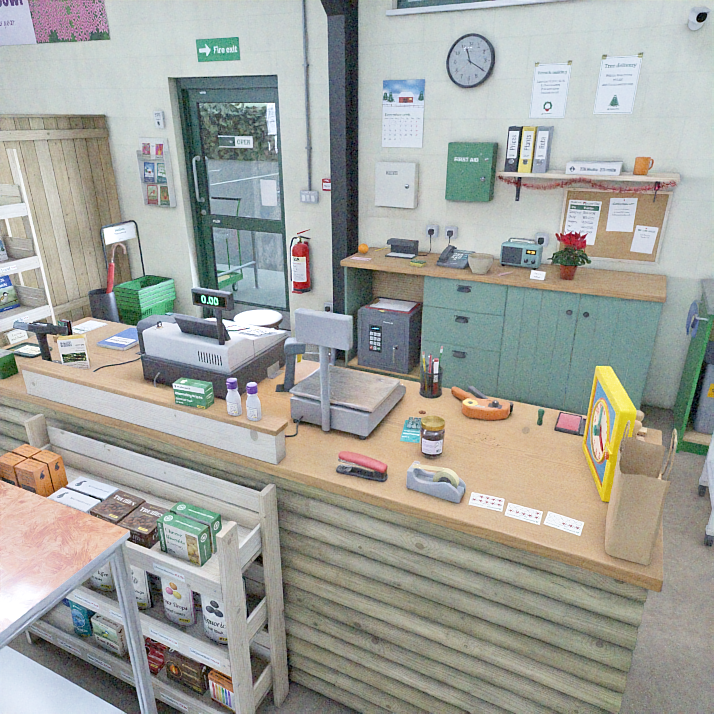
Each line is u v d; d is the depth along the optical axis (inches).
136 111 194.27
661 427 143.75
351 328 64.79
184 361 81.43
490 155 144.89
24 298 168.64
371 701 73.68
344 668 73.71
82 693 69.60
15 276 167.60
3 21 205.45
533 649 59.11
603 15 128.95
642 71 129.38
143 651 62.24
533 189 137.23
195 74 179.33
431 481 60.63
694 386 126.26
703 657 84.13
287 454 67.09
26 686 70.59
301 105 167.50
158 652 78.88
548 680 59.59
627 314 130.69
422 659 67.34
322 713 76.25
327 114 164.98
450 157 149.37
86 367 89.66
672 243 138.55
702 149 129.62
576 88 135.94
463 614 62.26
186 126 192.50
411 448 68.15
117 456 76.42
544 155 135.72
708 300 122.60
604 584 52.71
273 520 66.61
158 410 70.80
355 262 155.69
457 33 142.89
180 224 203.36
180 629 69.96
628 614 52.77
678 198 134.81
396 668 69.72
